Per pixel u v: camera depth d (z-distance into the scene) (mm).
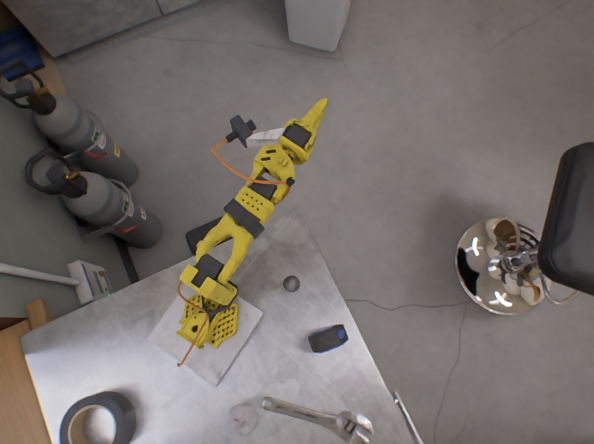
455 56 1965
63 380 801
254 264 853
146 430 782
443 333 1681
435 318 1694
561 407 1621
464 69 1950
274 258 856
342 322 828
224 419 787
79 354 812
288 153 625
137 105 1898
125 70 1938
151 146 1854
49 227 1156
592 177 1063
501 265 1677
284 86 1924
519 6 2029
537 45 1981
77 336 819
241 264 853
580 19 2015
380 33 1990
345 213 1790
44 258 1055
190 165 1835
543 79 1941
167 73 1936
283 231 869
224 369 792
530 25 2005
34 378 801
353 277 1729
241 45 1971
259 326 826
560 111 1904
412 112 1899
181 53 1960
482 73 1946
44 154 1079
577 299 1714
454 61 1959
